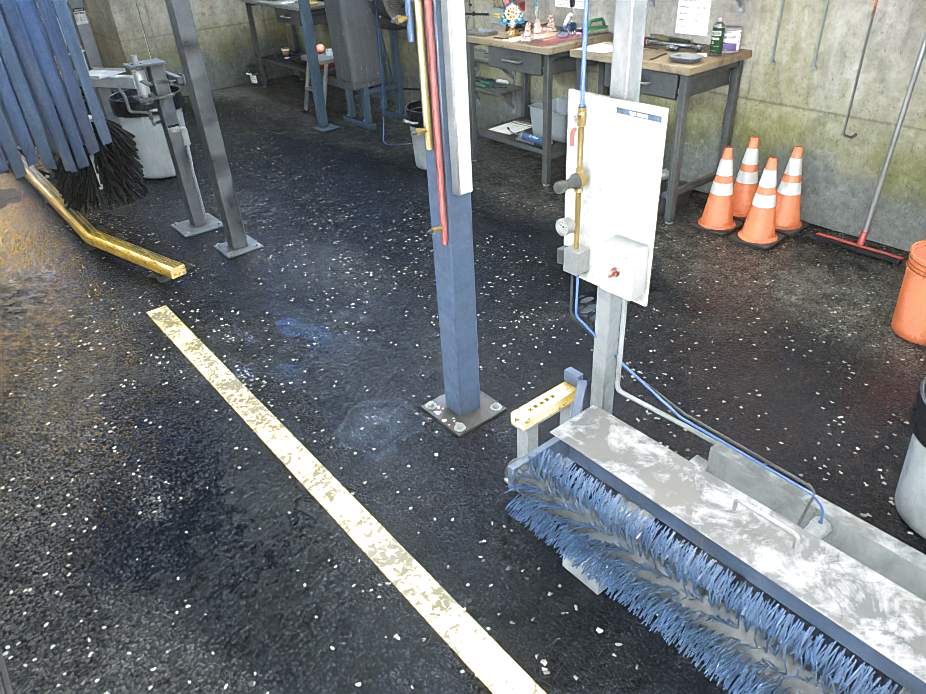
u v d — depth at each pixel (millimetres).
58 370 3085
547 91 4353
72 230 4450
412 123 4845
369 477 2419
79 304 3599
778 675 1478
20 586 2097
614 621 1900
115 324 3406
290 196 4775
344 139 5850
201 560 2147
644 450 1919
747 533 1659
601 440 1962
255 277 3762
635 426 2578
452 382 2595
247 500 2354
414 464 2463
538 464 1980
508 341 3106
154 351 3179
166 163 5161
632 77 1847
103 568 2139
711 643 1584
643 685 1744
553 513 1919
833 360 2866
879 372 2782
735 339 3031
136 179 4422
